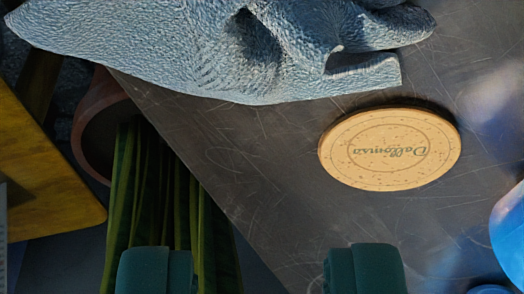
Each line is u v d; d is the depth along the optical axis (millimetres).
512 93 939
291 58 898
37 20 853
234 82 864
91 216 1484
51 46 874
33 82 1536
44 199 1458
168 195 1860
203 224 1753
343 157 979
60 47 876
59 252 2117
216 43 812
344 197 1031
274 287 1944
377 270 212
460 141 968
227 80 858
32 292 2096
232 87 872
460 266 1108
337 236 1072
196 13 804
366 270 212
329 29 798
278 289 1940
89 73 2100
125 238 1763
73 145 1898
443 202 1038
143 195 1817
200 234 1736
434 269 1111
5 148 1388
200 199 1769
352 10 822
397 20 839
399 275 212
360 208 1043
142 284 209
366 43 842
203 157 990
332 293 210
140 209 1799
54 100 2149
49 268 2108
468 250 1090
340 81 918
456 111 954
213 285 1718
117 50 890
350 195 1029
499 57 910
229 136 972
